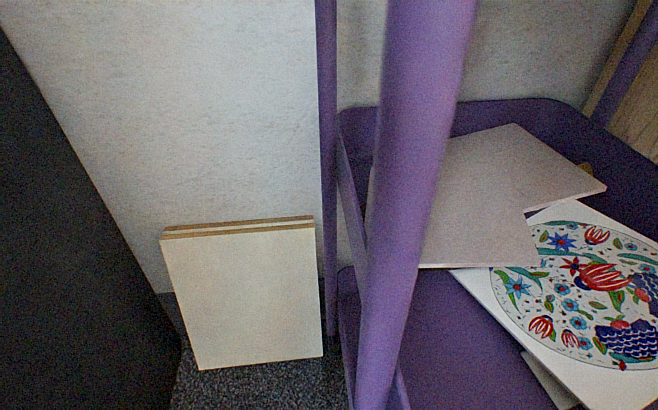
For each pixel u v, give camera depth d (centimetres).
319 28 31.4
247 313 62.9
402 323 14.8
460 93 47.9
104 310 45.8
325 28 31.2
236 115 46.4
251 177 53.0
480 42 43.7
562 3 41.9
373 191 11.1
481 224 33.6
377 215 11.2
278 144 49.9
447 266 31.3
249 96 44.9
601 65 47.6
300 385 66.5
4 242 31.9
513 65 46.2
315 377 67.5
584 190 35.8
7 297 31.8
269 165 52.0
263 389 66.1
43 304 35.8
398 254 11.7
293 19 39.8
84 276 42.3
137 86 42.6
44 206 36.8
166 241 54.5
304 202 57.3
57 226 38.4
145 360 55.7
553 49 45.4
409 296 13.7
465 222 34.1
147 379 55.9
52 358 36.5
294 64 43.0
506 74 46.9
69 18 37.4
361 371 18.3
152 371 57.8
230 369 68.7
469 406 24.8
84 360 41.3
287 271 59.6
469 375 26.4
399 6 7.3
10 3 36.2
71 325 39.5
